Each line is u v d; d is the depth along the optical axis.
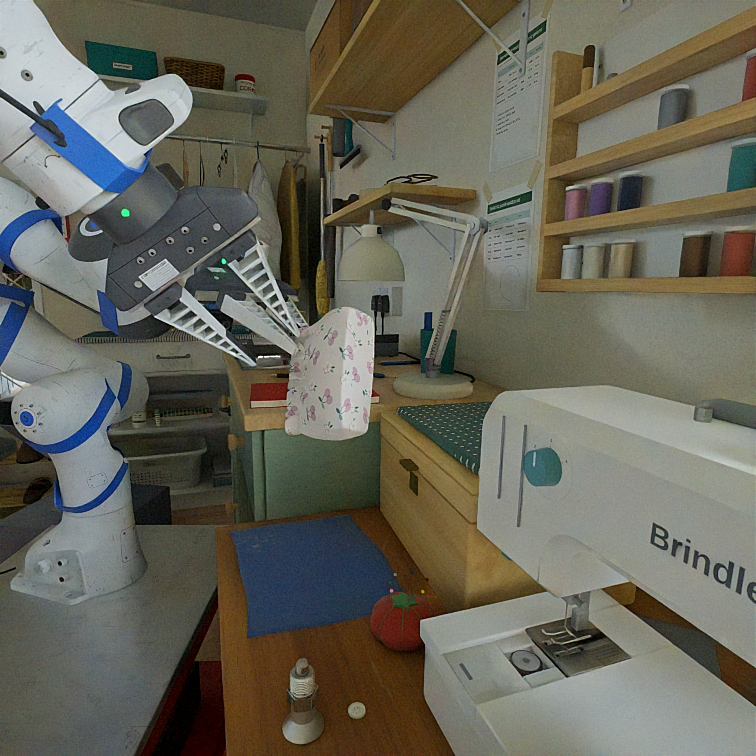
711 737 0.310
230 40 2.461
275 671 0.458
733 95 0.545
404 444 0.661
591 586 0.326
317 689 0.394
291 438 0.779
